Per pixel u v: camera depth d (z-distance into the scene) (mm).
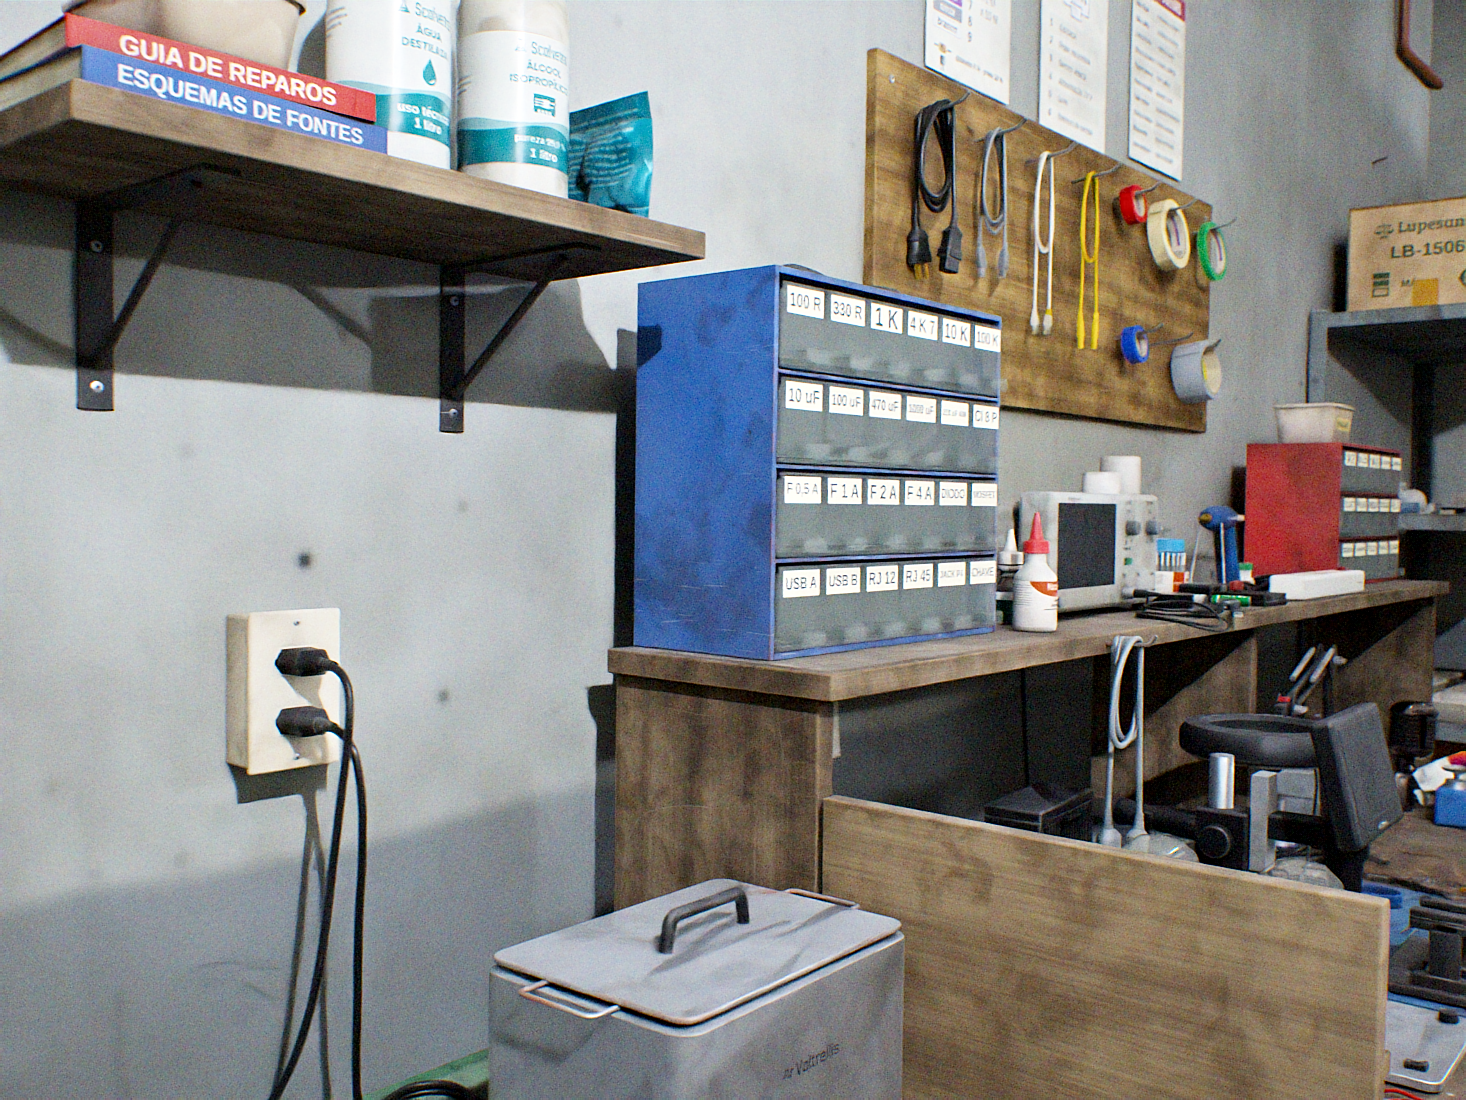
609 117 1063
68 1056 908
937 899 987
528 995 776
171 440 948
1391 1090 1207
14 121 743
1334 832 1273
